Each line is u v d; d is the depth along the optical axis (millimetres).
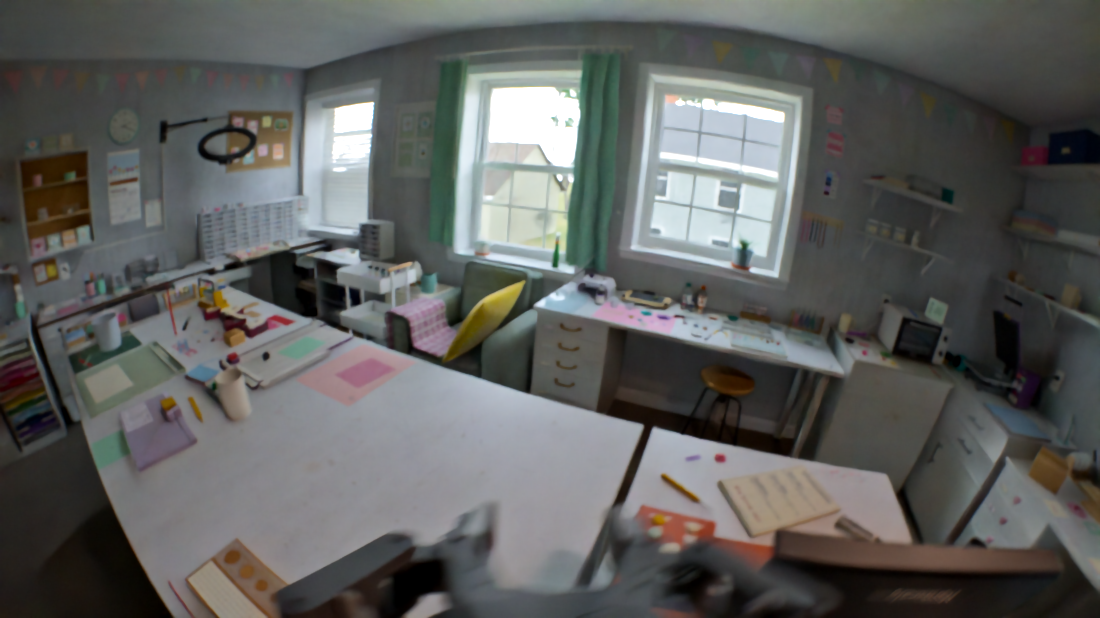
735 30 1842
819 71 1736
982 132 1357
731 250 2435
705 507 680
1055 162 890
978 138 1384
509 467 763
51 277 1296
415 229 3053
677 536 443
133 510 404
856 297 2021
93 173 1475
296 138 3250
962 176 1513
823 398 1972
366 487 650
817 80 1760
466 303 2668
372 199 3131
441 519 613
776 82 1852
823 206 1971
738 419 2069
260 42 2030
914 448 1575
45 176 1112
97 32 915
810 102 1809
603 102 2203
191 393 774
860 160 1799
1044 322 1124
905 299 1883
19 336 901
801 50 1737
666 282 2466
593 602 86
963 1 658
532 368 2471
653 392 2699
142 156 1836
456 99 2494
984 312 1632
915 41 1119
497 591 81
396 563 99
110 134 1500
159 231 2157
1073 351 873
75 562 679
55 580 555
